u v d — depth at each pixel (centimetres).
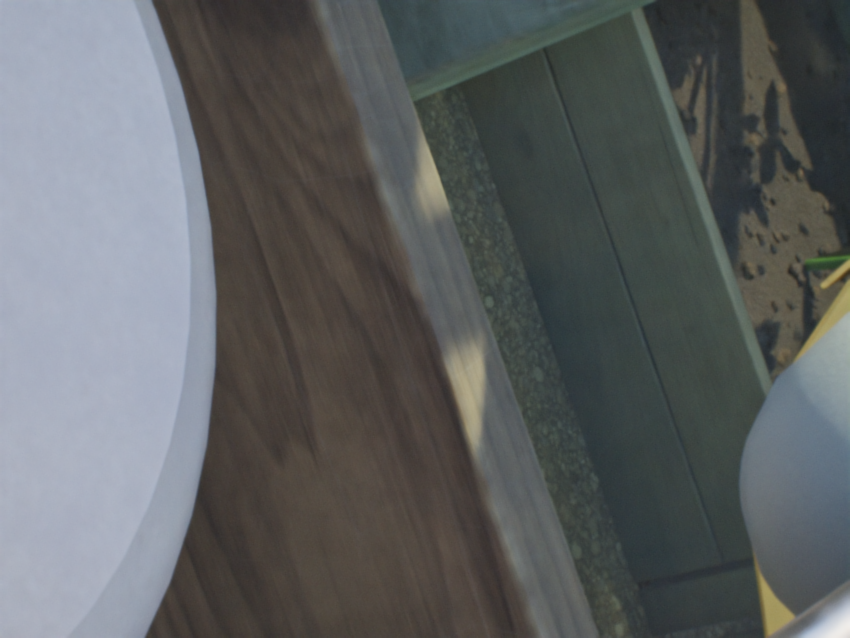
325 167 38.4
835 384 14.5
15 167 24.8
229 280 40.2
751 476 14.9
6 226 24.4
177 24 39.6
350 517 39.8
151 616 25.6
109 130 26.0
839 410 14.4
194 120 39.9
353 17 38.3
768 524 14.8
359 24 38.3
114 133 26.0
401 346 38.3
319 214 38.7
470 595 38.6
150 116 26.5
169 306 26.0
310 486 40.2
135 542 24.7
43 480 24.0
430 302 38.0
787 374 15.1
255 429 40.6
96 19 26.2
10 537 23.4
